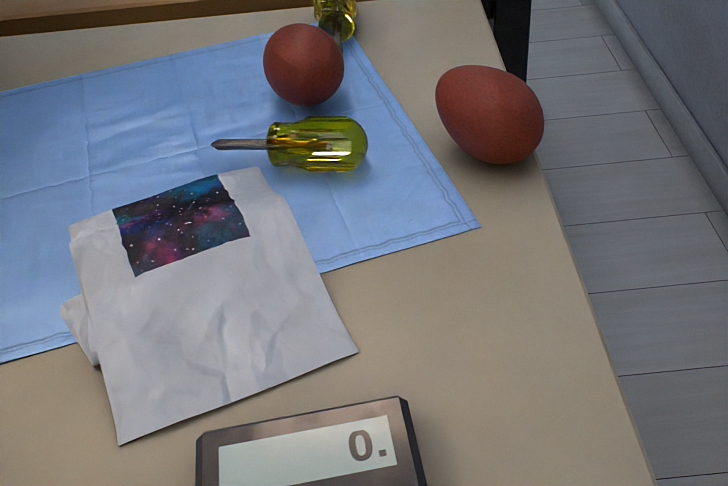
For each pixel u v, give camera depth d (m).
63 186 0.525
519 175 0.500
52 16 0.741
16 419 0.384
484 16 0.668
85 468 0.360
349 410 0.350
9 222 0.500
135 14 0.745
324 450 0.335
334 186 0.503
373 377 0.387
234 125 0.567
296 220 0.481
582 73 1.964
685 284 1.401
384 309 0.421
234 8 0.748
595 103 1.858
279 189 0.506
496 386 0.378
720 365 1.263
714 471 1.124
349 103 0.577
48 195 0.519
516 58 0.841
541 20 2.191
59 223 0.496
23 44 0.691
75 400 0.390
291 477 0.327
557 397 0.370
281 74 0.539
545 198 0.481
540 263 0.438
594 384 0.374
